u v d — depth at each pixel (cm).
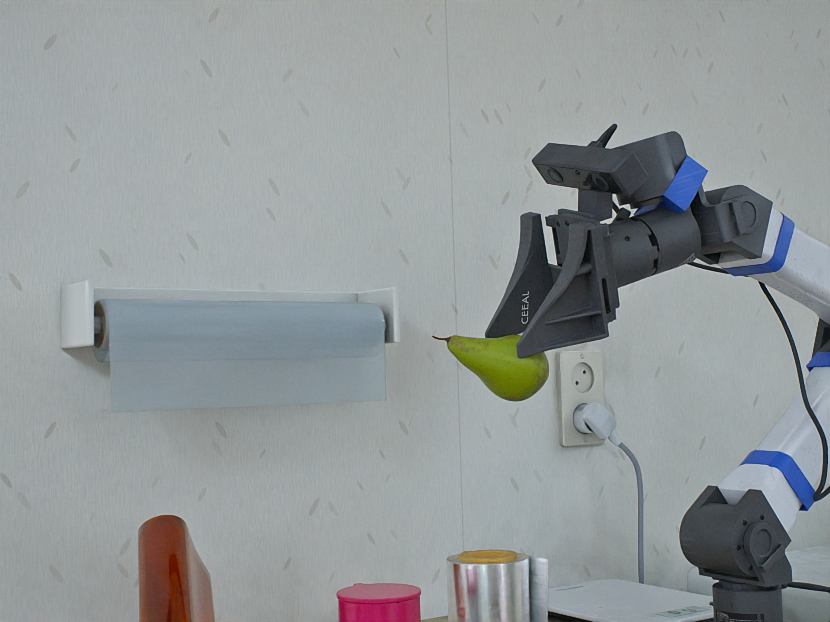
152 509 111.7
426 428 130.7
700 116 160.6
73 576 107.0
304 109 124.5
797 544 166.0
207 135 117.8
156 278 113.6
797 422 109.7
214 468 115.7
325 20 126.8
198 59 117.8
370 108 129.4
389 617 77.9
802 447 107.7
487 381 97.2
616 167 91.9
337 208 126.0
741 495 105.9
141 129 113.8
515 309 100.5
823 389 112.1
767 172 168.0
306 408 122.1
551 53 145.5
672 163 101.2
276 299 120.3
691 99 159.8
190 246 115.9
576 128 147.1
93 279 110.0
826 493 107.4
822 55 177.5
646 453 150.1
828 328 119.3
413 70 133.1
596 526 144.3
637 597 126.9
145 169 113.7
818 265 110.7
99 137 111.3
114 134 112.2
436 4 135.7
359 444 125.5
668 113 157.0
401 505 128.0
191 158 116.6
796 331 169.3
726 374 159.9
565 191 145.2
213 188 117.7
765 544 102.0
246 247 119.4
